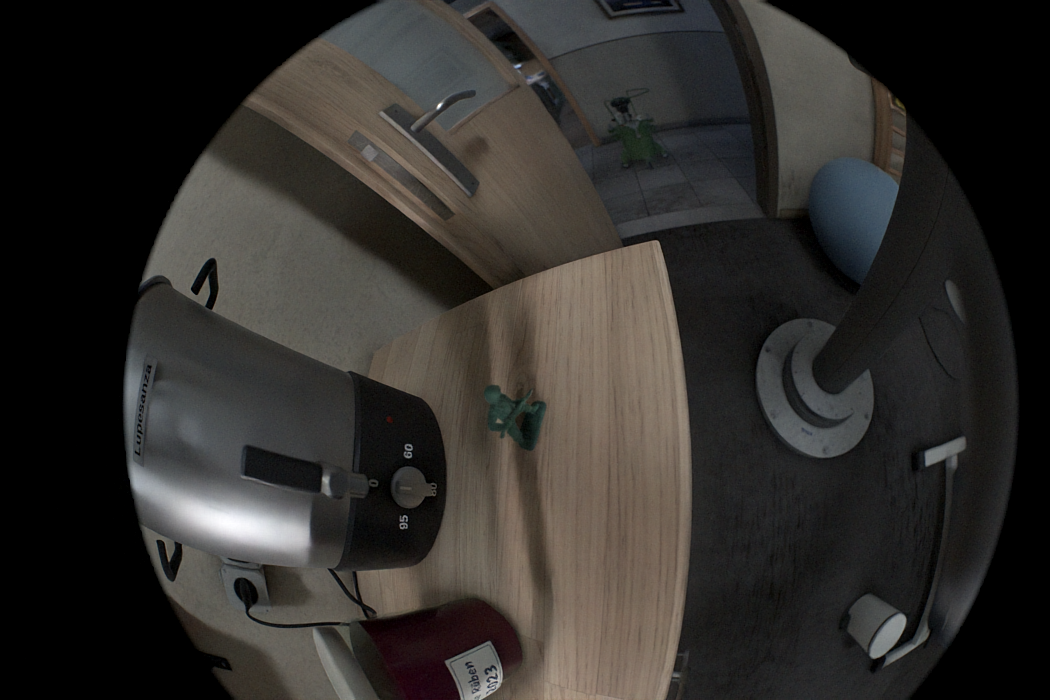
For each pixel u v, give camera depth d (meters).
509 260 0.386
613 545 0.148
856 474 0.583
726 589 0.710
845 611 0.416
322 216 0.249
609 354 0.183
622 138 1.256
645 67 0.887
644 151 1.311
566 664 0.132
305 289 0.256
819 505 0.638
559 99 2.849
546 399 0.196
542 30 0.529
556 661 0.135
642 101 1.272
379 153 0.163
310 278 0.261
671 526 0.137
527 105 0.457
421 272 0.482
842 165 0.317
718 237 1.072
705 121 1.321
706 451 0.893
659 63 0.810
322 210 0.245
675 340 0.165
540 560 0.164
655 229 1.251
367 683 0.051
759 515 0.742
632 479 0.154
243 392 0.075
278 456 0.071
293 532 0.097
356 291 0.348
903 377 0.511
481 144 0.306
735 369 0.914
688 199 1.212
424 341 0.302
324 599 0.219
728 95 0.937
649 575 0.133
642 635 0.121
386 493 0.163
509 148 0.383
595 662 0.125
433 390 0.263
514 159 0.400
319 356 0.293
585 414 0.179
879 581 0.371
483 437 0.214
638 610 0.128
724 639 0.635
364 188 0.312
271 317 0.206
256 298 0.175
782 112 0.357
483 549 0.186
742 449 0.834
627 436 0.163
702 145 1.298
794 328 0.787
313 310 0.276
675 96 1.139
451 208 0.277
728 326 0.963
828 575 0.528
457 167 0.258
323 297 0.290
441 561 0.202
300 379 0.124
